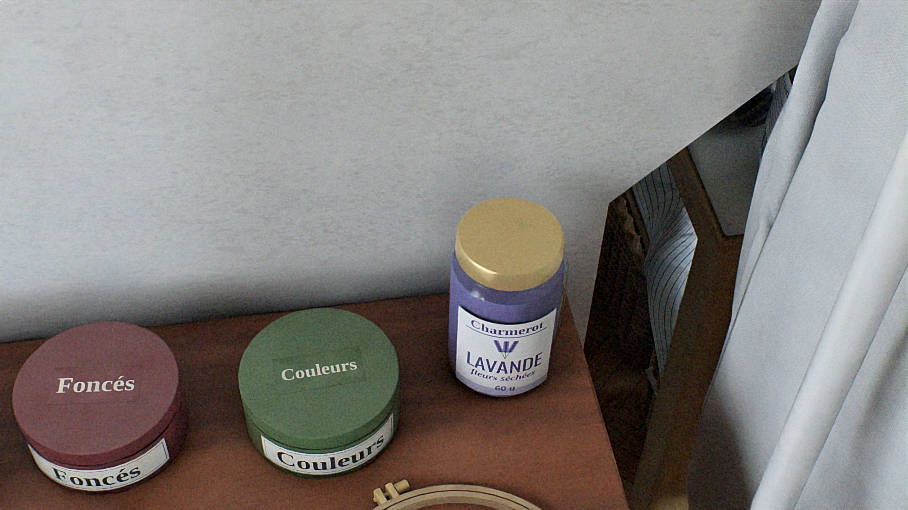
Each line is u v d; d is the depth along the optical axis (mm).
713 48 827
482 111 835
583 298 1012
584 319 1034
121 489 831
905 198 546
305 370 840
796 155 825
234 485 840
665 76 839
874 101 698
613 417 1900
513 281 794
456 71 804
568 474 853
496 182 890
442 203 897
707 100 863
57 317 922
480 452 863
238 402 885
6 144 788
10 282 885
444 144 853
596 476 852
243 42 758
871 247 577
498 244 807
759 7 806
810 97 791
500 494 831
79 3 717
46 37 731
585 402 893
